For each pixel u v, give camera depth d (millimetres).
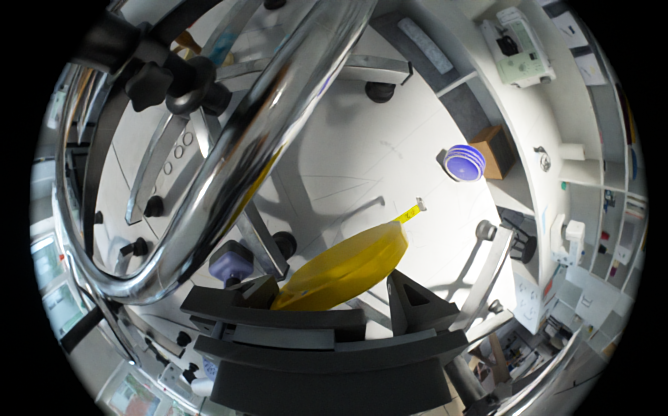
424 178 327
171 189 295
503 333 2070
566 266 877
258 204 317
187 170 291
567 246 618
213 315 58
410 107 296
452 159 277
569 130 476
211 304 63
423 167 322
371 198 328
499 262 273
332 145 304
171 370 654
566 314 837
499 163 1107
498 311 390
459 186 335
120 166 264
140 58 52
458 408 343
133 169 270
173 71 104
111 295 52
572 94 295
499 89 522
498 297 428
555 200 680
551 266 822
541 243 741
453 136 312
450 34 473
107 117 57
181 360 424
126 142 250
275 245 269
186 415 426
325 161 309
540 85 504
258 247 231
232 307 63
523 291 1198
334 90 283
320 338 55
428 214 343
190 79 136
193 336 386
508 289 428
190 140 278
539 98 526
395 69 195
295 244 322
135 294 52
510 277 415
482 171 249
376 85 248
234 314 60
